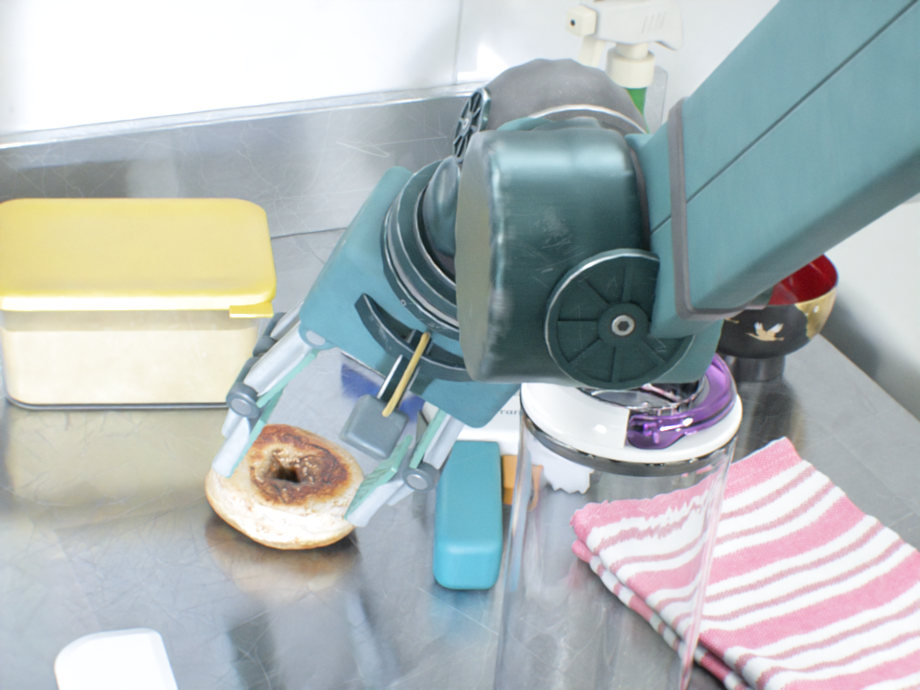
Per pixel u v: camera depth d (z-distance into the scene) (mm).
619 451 886
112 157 1438
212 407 1314
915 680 1087
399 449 1126
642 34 1386
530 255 777
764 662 1084
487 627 1135
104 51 1418
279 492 1176
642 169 801
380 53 1510
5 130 1415
